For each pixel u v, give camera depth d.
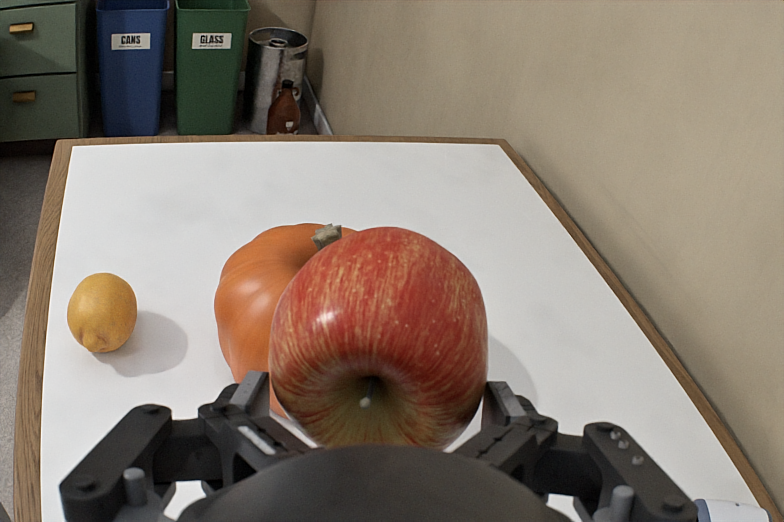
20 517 0.483
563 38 1.101
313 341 0.191
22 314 1.609
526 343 0.793
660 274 0.912
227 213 0.883
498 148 1.185
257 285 0.586
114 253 0.776
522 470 0.156
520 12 1.224
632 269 0.971
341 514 0.077
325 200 0.951
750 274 0.750
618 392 0.753
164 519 0.128
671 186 0.882
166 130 2.477
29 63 1.897
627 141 0.966
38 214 1.941
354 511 0.077
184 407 0.624
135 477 0.131
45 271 0.729
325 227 0.613
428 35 1.636
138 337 0.681
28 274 1.728
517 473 0.157
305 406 0.201
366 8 2.080
